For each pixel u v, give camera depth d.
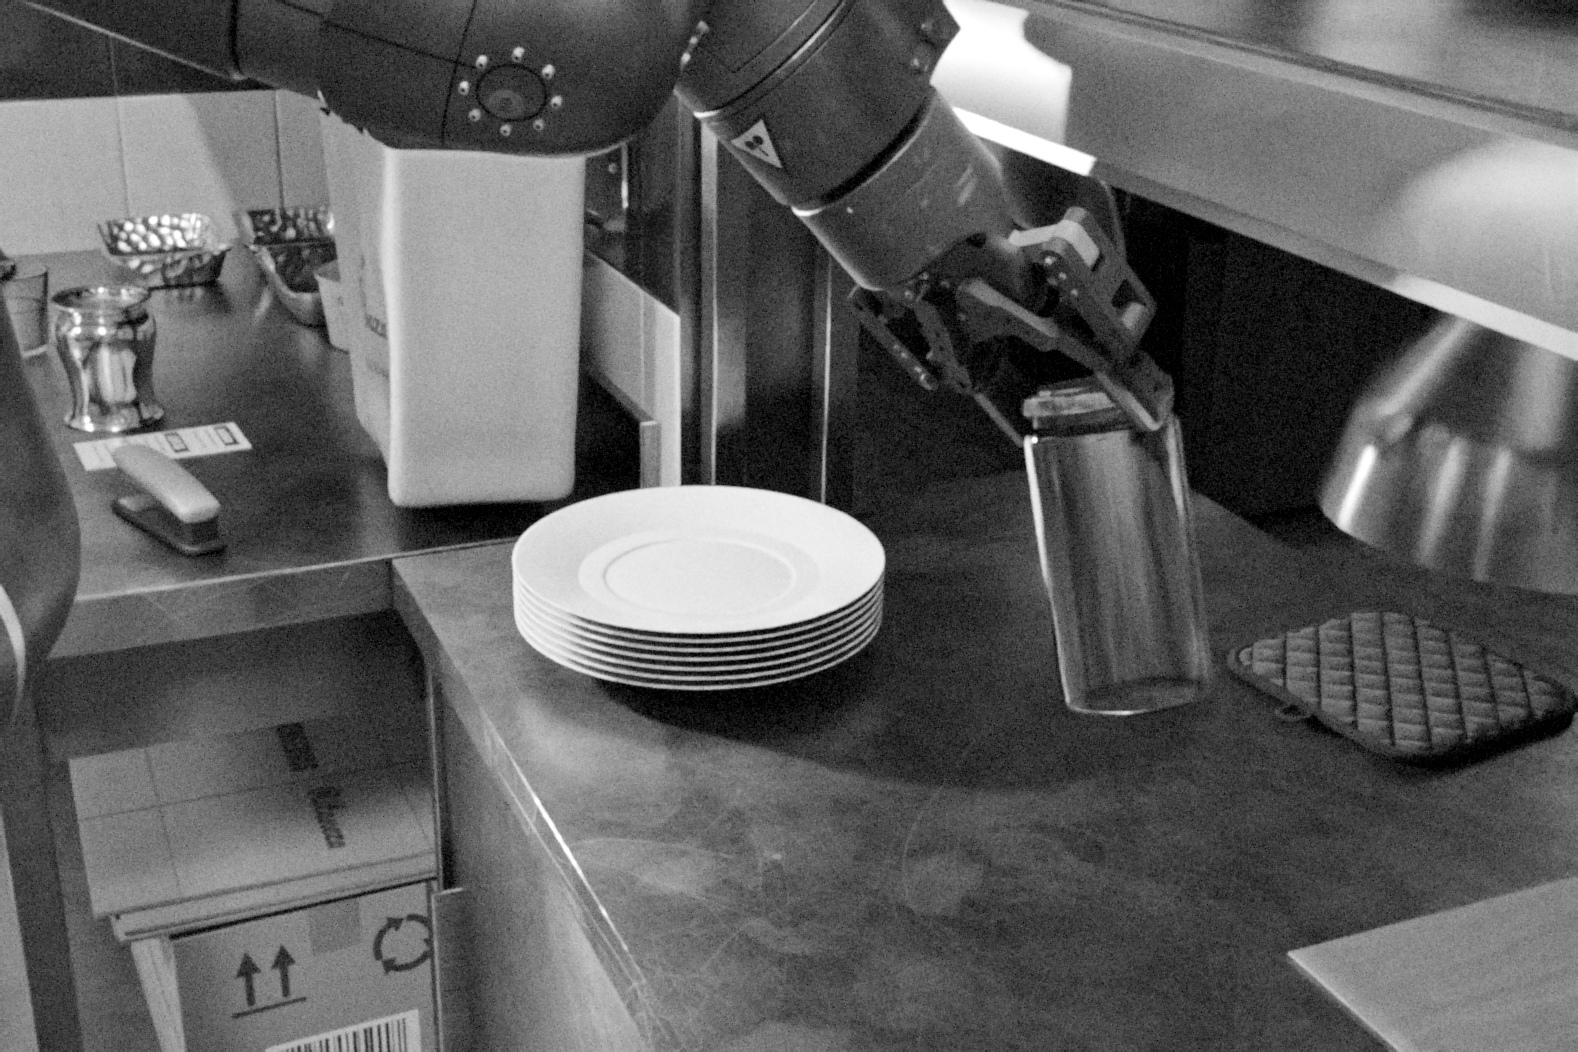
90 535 1.631
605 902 1.097
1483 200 0.550
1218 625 1.459
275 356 2.106
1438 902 1.113
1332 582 1.538
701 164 1.533
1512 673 1.366
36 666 0.818
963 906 1.100
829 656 1.325
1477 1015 1.011
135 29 0.601
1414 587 3.777
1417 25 0.720
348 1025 1.891
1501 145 0.543
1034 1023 1.001
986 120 0.846
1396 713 1.306
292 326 2.213
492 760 1.301
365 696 1.716
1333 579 1.544
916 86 0.743
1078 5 0.770
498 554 1.559
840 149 0.735
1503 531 0.760
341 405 1.957
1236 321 3.823
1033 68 0.766
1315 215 0.631
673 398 1.623
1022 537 1.613
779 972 1.038
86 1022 2.078
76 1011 1.672
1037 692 1.350
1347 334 3.948
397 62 0.593
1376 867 1.147
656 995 1.017
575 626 1.320
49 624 0.831
